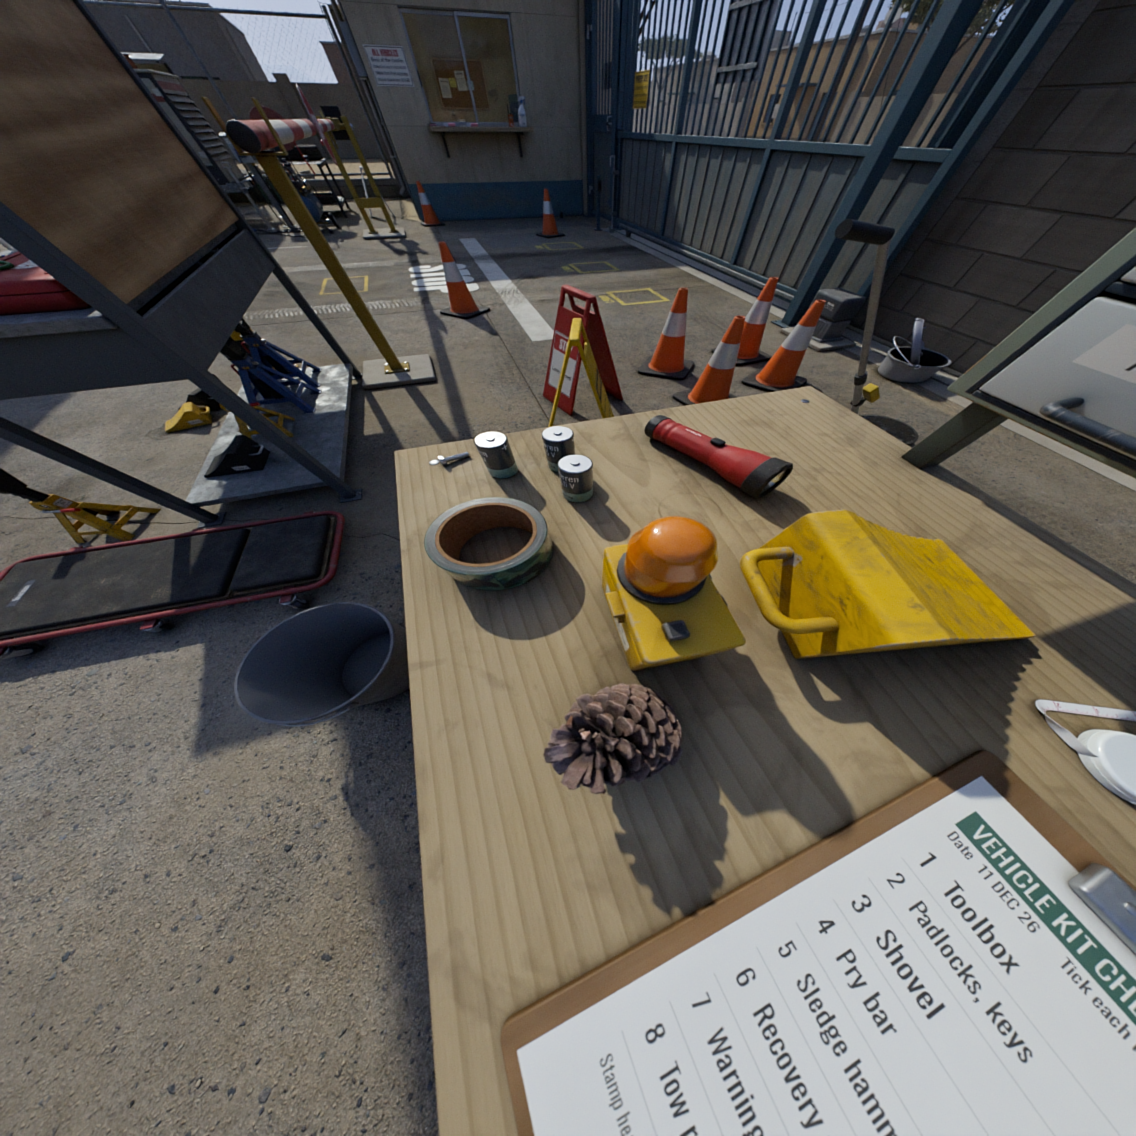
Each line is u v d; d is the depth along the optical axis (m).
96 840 0.724
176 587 1.010
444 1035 0.151
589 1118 0.136
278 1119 0.524
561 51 4.073
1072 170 1.513
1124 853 0.190
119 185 0.829
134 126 0.960
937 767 0.215
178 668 0.951
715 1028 0.150
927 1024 0.151
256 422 0.987
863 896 0.176
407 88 4.011
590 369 1.203
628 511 0.354
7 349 0.706
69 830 0.734
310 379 1.738
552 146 4.751
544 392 1.867
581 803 0.202
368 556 1.198
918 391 1.961
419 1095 0.538
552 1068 0.143
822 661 0.257
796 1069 0.144
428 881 0.181
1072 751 0.221
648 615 0.190
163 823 0.742
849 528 0.225
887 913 0.172
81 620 0.952
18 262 0.732
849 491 0.375
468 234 4.555
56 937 0.638
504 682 0.246
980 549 0.325
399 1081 0.545
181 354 0.802
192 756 0.820
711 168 2.948
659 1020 0.151
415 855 0.713
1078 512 1.356
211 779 0.792
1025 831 0.193
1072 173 1.516
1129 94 1.342
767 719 0.231
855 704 0.238
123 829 0.736
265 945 0.634
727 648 0.180
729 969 0.161
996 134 1.665
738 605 0.286
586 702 0.193
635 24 3.344
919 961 0.162
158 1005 0.590
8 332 0.675
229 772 0.801
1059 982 0.159
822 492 0.374
